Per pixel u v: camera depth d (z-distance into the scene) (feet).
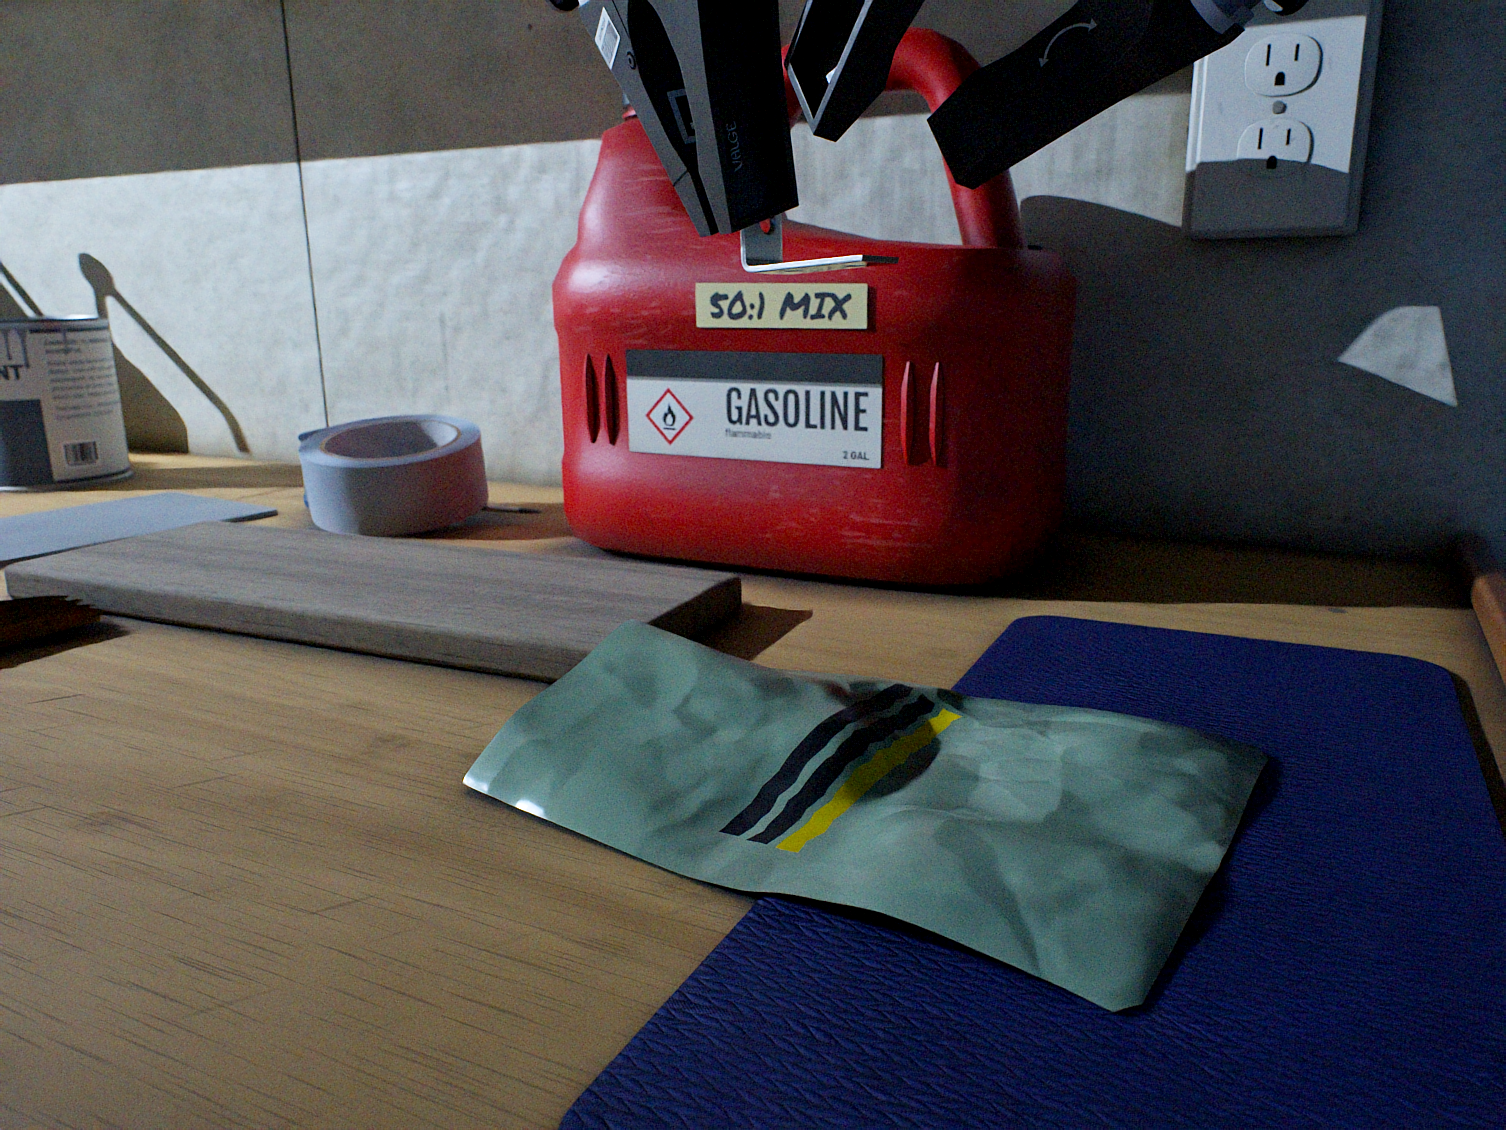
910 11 0.876
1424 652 1.472
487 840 0.989
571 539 2.174
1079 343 2.148
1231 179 1.880
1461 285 1.854
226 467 3.097
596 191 1.933
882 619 1.637
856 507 1.755
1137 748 1.081
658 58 1.146
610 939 0.837
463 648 1.415
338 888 0.912
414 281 2.841
